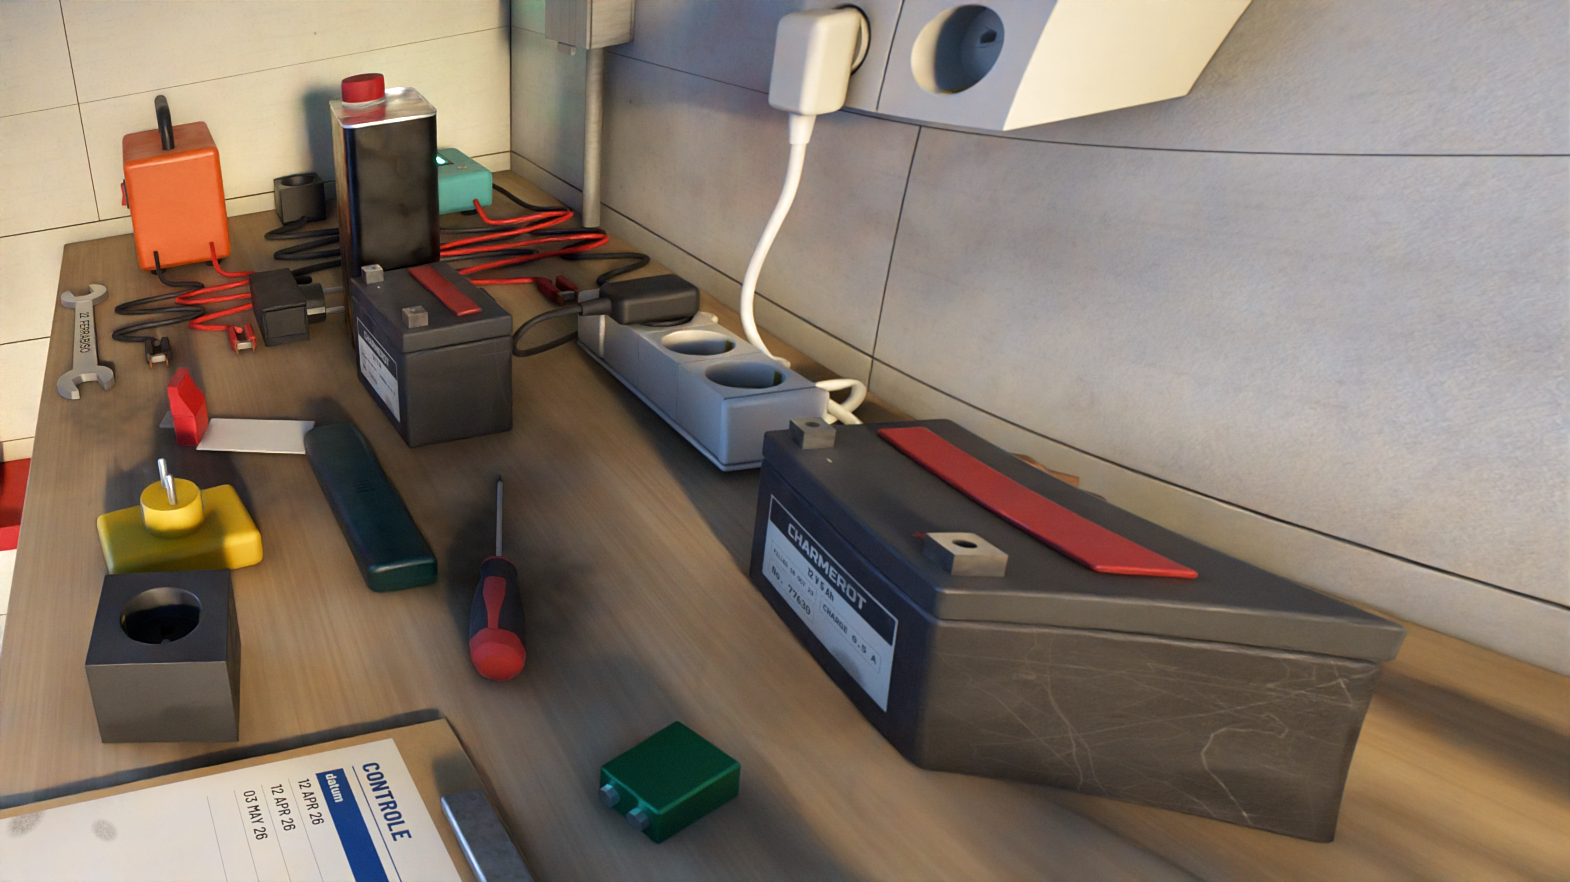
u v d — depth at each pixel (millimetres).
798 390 540
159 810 417
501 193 1091
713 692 428
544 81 1037
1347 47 432
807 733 404
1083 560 358
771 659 439
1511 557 435
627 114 870
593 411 650
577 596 496
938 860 360
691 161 778
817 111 538
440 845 380
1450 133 420
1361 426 444
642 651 456
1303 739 360
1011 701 368
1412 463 440
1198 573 356
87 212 1196
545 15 913
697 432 581
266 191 1184
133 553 551
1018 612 353
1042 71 454
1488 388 425
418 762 417
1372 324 436
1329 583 465
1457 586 445
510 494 583
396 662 476
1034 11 450
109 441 724
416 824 390
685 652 451
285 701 465
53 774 449
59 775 448
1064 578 354
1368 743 407
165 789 427
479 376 626
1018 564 361
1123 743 369
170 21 1105
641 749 388
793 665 435
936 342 567
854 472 416
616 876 361
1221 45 453
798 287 671
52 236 1209
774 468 450
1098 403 501
